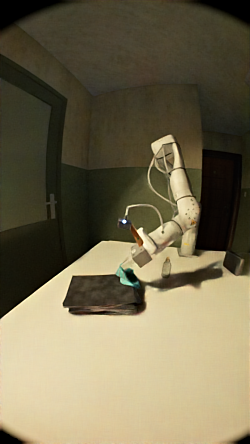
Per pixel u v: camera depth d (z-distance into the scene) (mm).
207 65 588
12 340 211
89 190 1521
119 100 1152
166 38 408
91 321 336
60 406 104
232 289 451
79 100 1020
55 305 376
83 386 156
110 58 646
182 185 417
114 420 96
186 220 388
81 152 1286
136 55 615
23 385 119
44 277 951
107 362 219
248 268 596
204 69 646
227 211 2245
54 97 712
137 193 1373
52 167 926
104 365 210
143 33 384
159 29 335
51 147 864
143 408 119
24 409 73
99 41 450
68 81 786
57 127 858
